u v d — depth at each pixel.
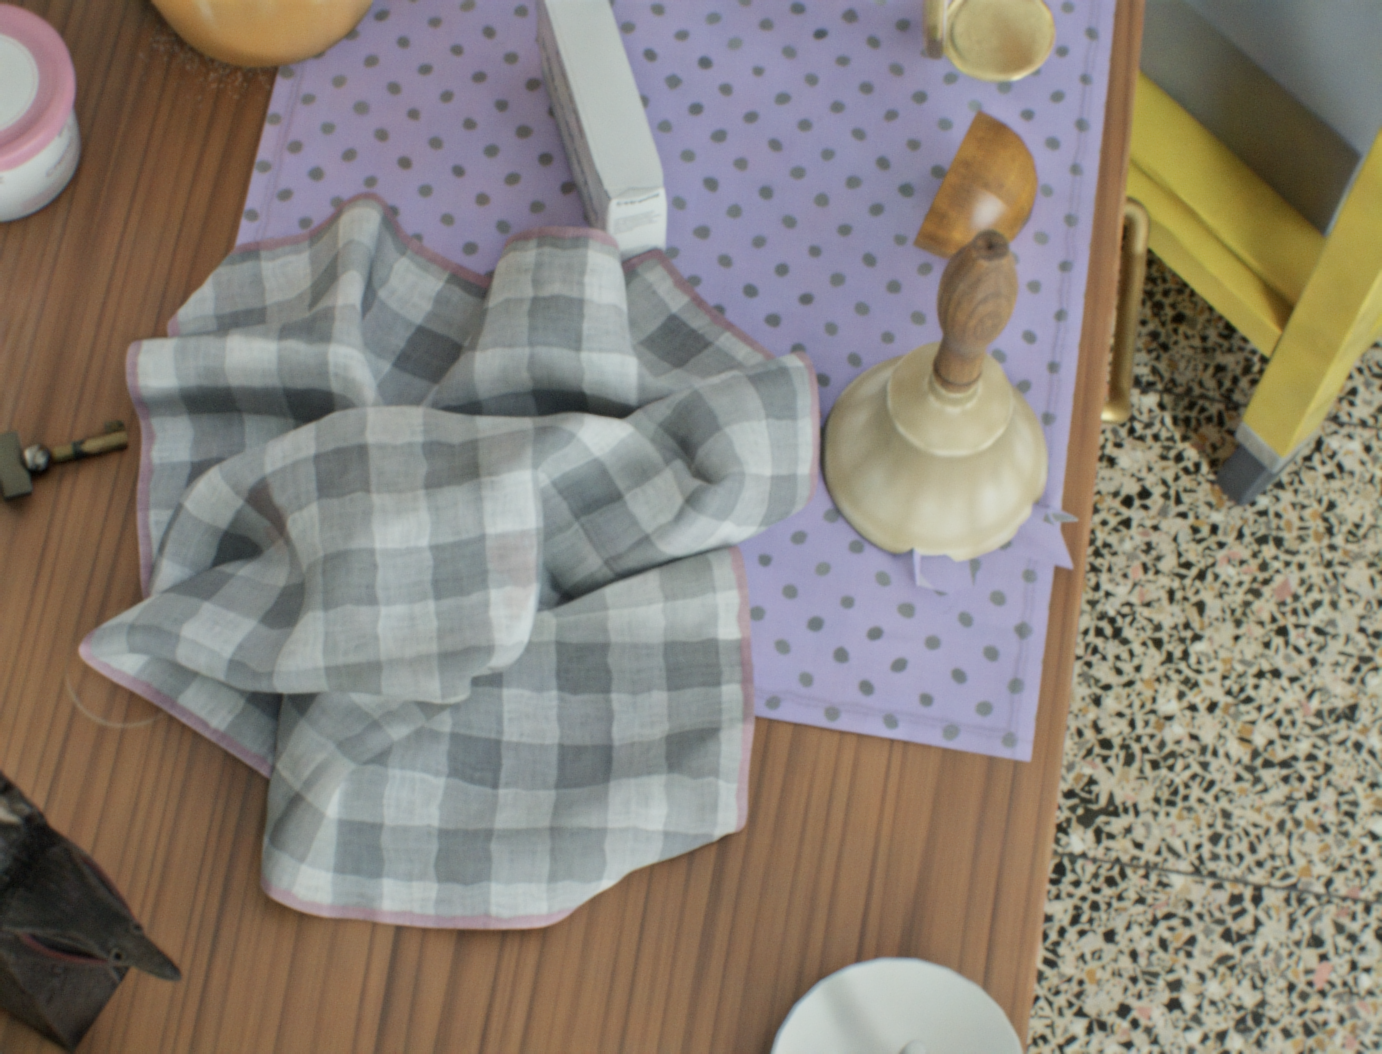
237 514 1.046
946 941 1.018
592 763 1.032
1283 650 1.918
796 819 1.032
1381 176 1.563
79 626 1.051
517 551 1.010
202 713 1.039
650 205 1.057
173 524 1.044
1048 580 1.066
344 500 1.009
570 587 1.050
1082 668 1.910
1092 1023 1.824
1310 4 1.724
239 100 1.131
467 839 1.012
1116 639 1.917
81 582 1.058
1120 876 1.859
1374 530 1.950
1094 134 1.134
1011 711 1.048
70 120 1.096
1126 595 1.929
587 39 1.071
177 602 1.025
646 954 1.014
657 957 1.013
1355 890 1.859
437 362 1.090
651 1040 1.003
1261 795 1.881
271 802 1.012
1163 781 1.883
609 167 1.052
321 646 0.998
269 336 1.044
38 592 1.056
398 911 1.015
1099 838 1.868
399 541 1.008
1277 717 1.901
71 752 1.034
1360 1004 1.832
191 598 1.027
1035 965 1.016
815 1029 0.997
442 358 1.090
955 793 1.037
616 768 1.028
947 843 1.031
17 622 1.051
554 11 1.075
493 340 1.056
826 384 1.092
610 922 1.017
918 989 1.002
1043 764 1.042
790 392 1.063
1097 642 1.916
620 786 1.018
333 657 0.997
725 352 1.093
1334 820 1.876
